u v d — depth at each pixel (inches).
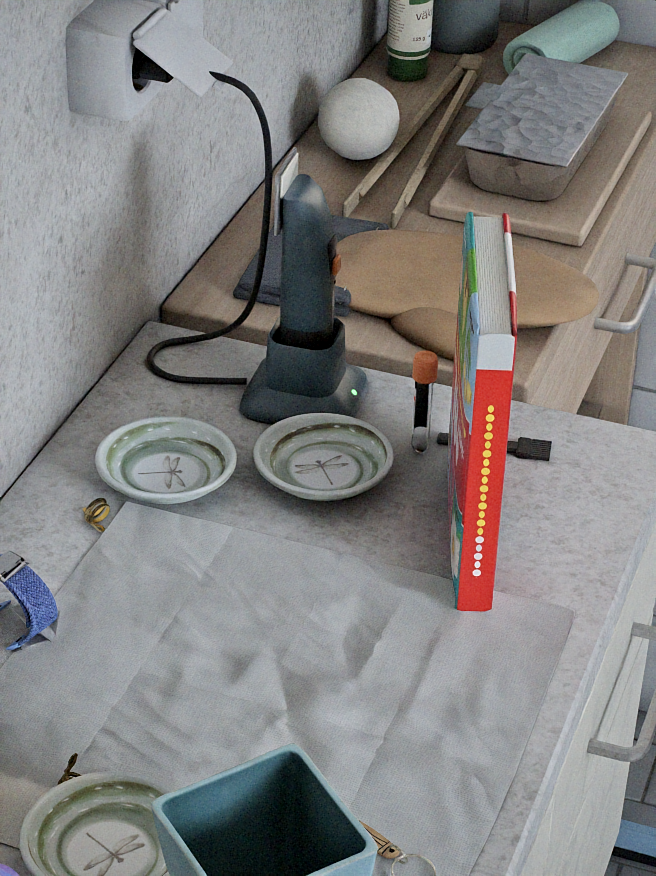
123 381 60.68
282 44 70.04
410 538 54.99
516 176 68.48
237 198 69.11
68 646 50.98
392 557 54.31
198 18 57.15
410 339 62.83
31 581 50.34
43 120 53.38
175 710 49.17
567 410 69.62
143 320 63.32
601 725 56.00
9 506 55.61
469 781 47.50
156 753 48.02
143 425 57.47
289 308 57.68
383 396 60.44
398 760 47.98
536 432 59.18
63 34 53.38
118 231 59.85
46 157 54.05
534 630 52.02
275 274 64.57
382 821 46.47
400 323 63.11
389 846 45.30
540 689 50.21
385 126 70.94
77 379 59.35
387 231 66.63
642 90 77.75
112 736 48.40
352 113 70.53
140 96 54.85
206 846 43.29
